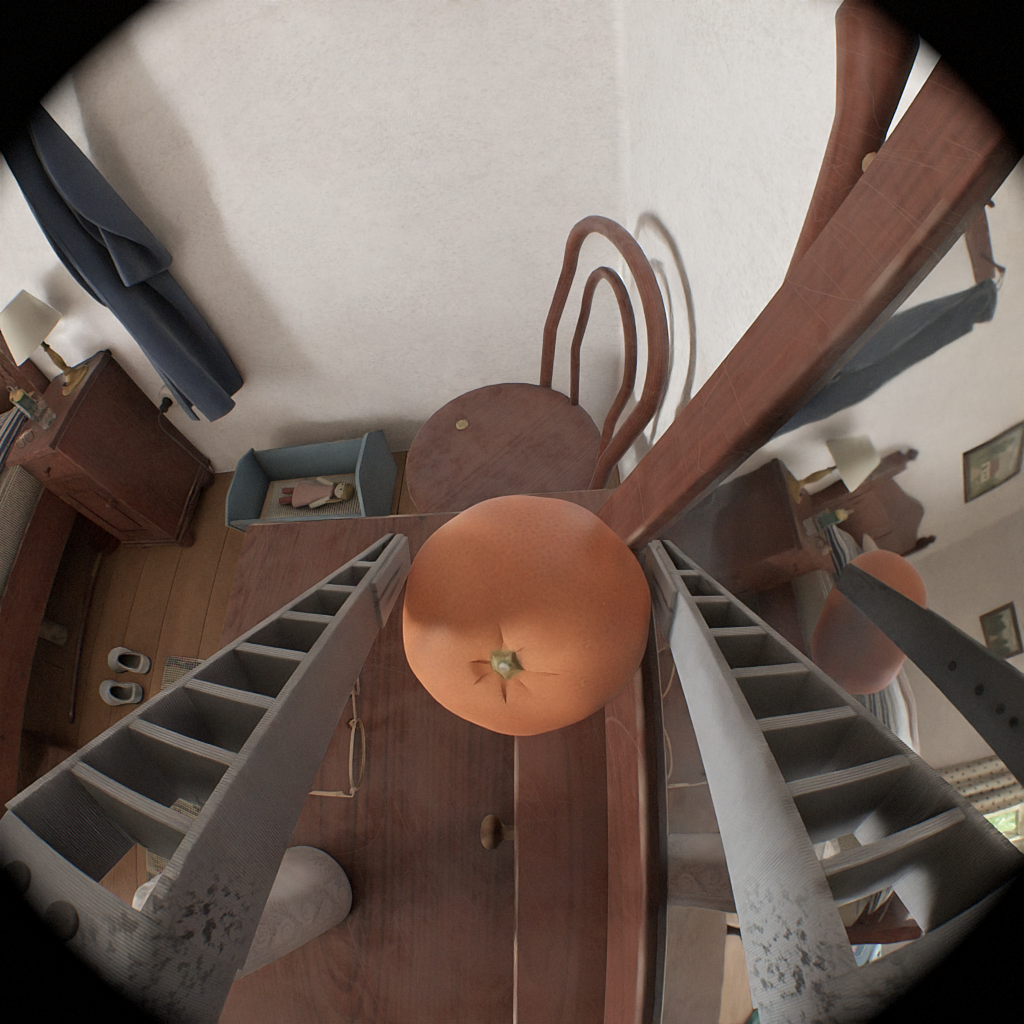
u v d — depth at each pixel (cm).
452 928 21.3
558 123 62.7
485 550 7.8
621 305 57.9
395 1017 17.2
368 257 88.4
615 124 62.0
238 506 125.9
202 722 5.0
